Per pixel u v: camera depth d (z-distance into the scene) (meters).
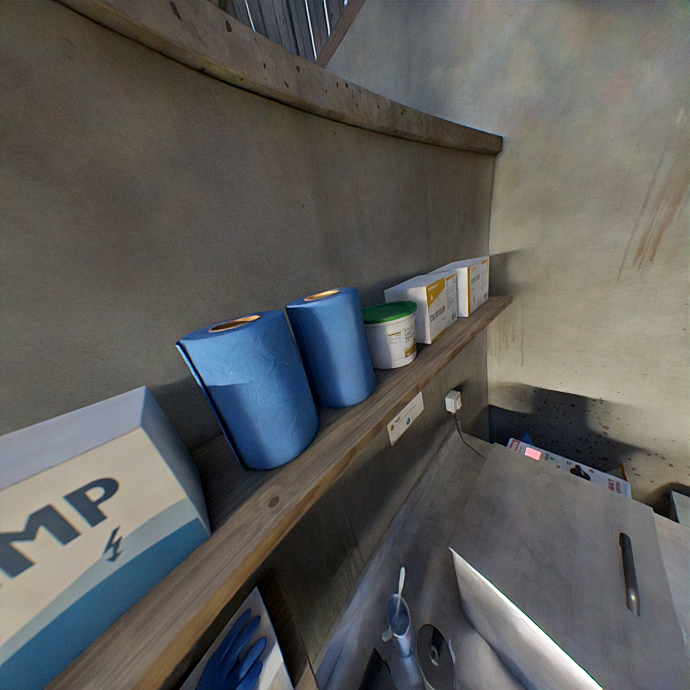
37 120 0.286
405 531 0.906
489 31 1.050
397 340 0.476
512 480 0.751
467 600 0.668
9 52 0.280
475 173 1.019
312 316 0.345
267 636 0.405
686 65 0.844
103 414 0.246
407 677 0.664
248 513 0.269
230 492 0.301
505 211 1.166
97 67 0.309
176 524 0.235
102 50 0.312
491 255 1.267
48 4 0.294
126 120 0.321
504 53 1.036
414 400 0.904
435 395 1.037
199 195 0.368
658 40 0.858
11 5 0.282
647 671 0.487
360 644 0.716
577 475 0.788
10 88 0.279
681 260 0.939
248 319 0.336
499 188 1.153
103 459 0.197
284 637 0.452
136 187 0.326
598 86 0.927
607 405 1.215
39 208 0.286
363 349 0.394
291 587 0.585
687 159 0.876
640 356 1.081
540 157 1.043
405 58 1.253
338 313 0.348
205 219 0.374
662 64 0.862
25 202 0.282
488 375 1.541
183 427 0.386
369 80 1.396
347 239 0.576
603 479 0.781
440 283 0.590
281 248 0.461
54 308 0.295
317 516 0.616
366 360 0.404
